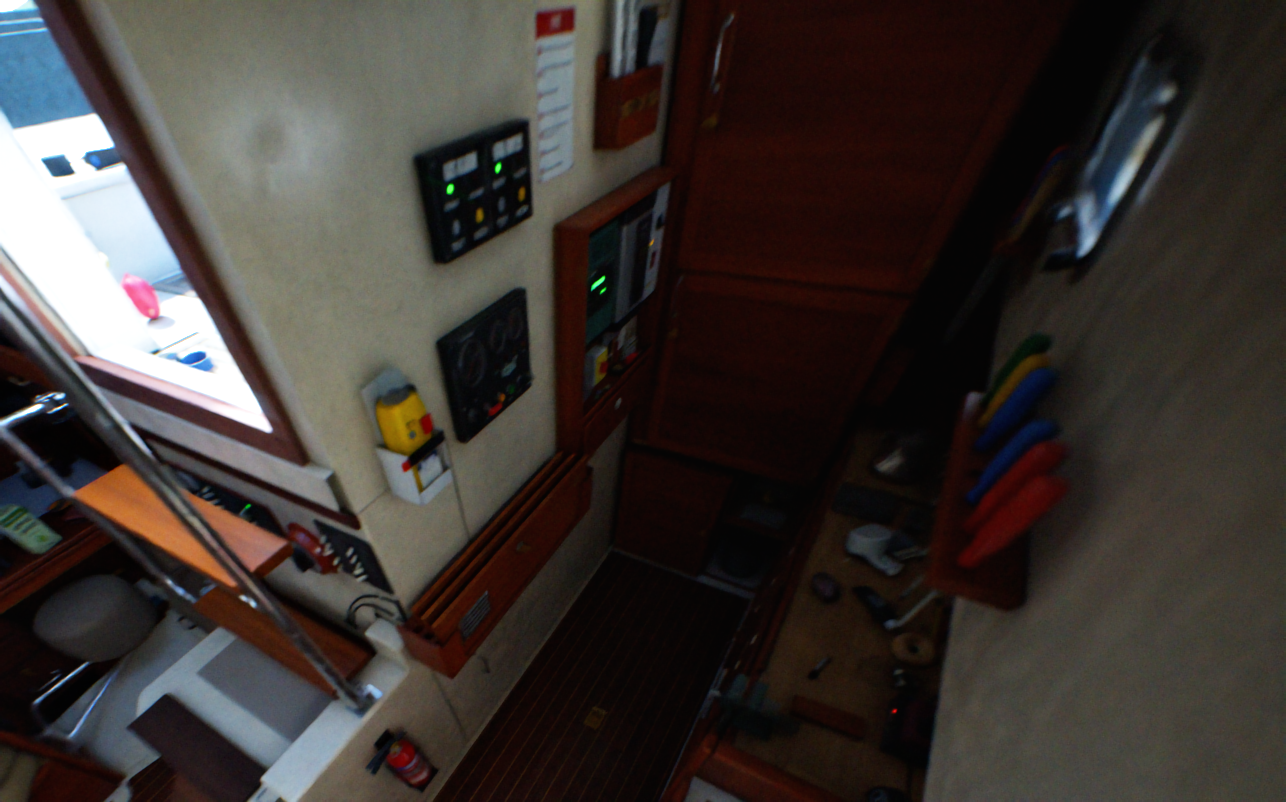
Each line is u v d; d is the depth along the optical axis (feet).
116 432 1.785
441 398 3.097
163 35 1.417
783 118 3.603
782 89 3.501
